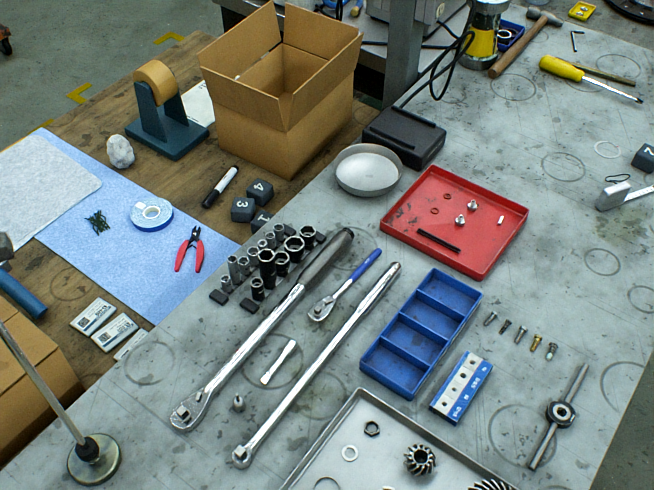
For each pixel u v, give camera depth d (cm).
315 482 90.1
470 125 142.3
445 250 118.5
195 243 132.5
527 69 156.0
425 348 104.9
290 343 103.9
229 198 141.4
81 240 132.9
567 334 107.2
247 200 136.1
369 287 113.4
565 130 141.2
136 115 160.0
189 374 102.1
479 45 151.3
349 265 116.6
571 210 125.6
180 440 95.1
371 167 132.2
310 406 98.6
